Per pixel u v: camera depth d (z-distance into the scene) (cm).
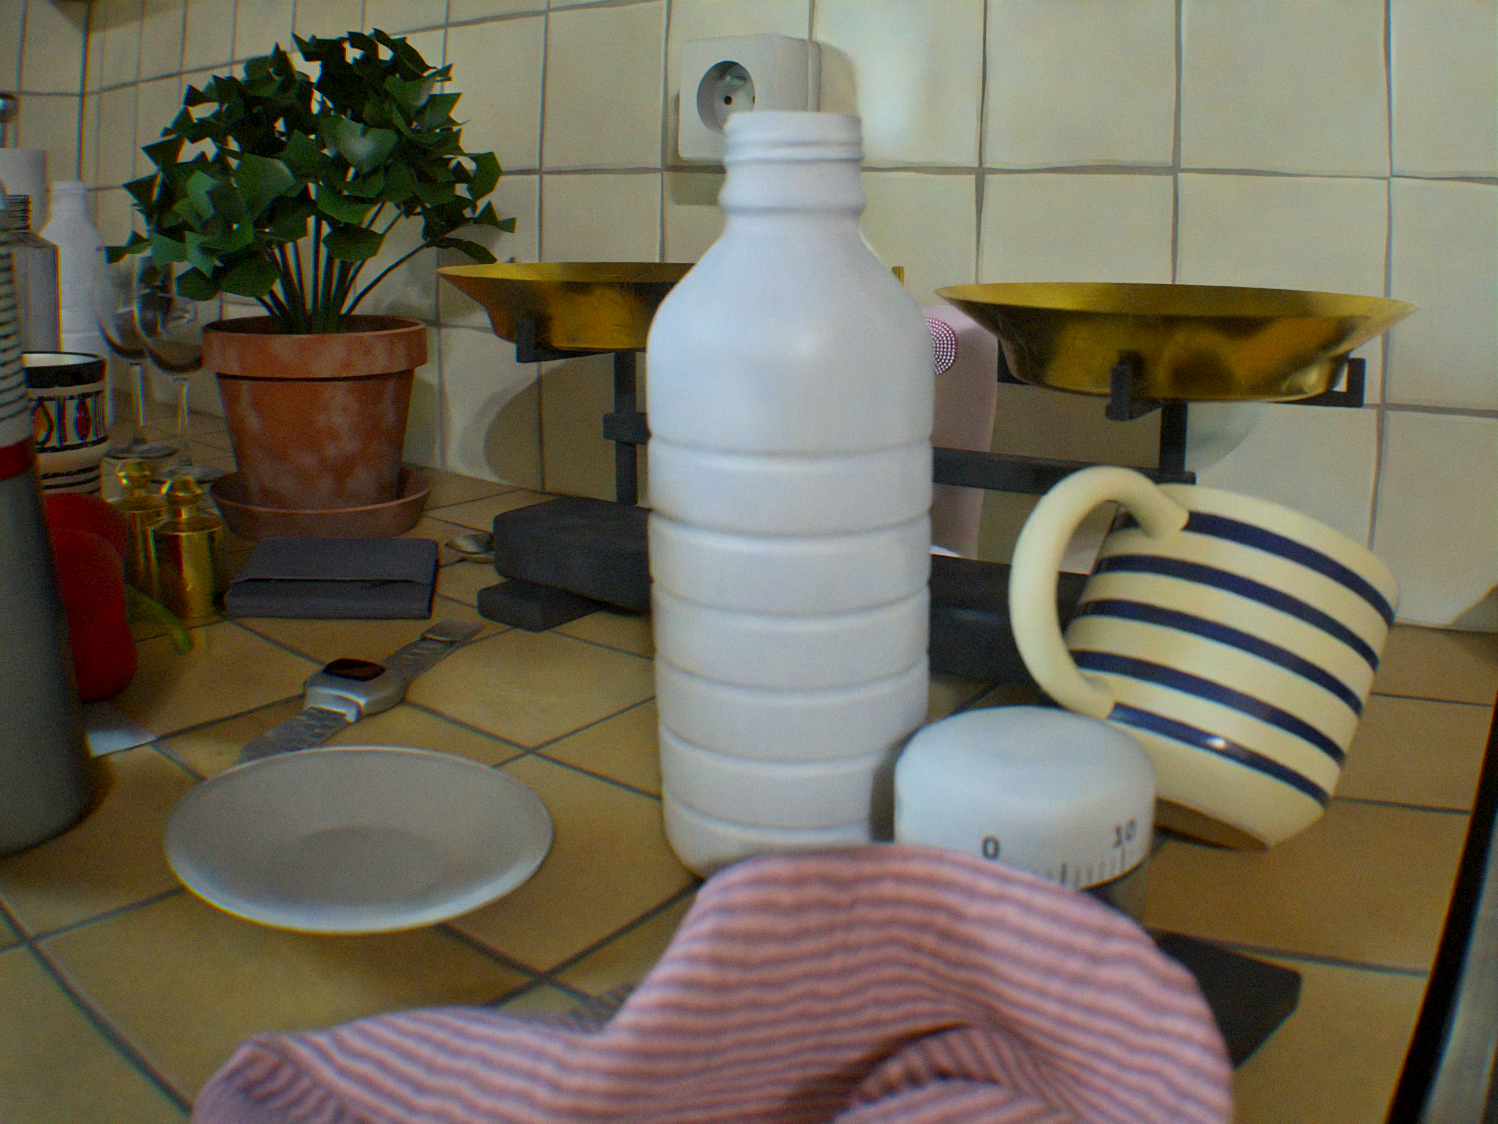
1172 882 33.2
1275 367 40.4
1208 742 30.4
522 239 79.4
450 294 82.9
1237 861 34.3
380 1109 18.2
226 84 58.8
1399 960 28.0
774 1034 21.3
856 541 31.3
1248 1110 22.4
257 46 93.9
